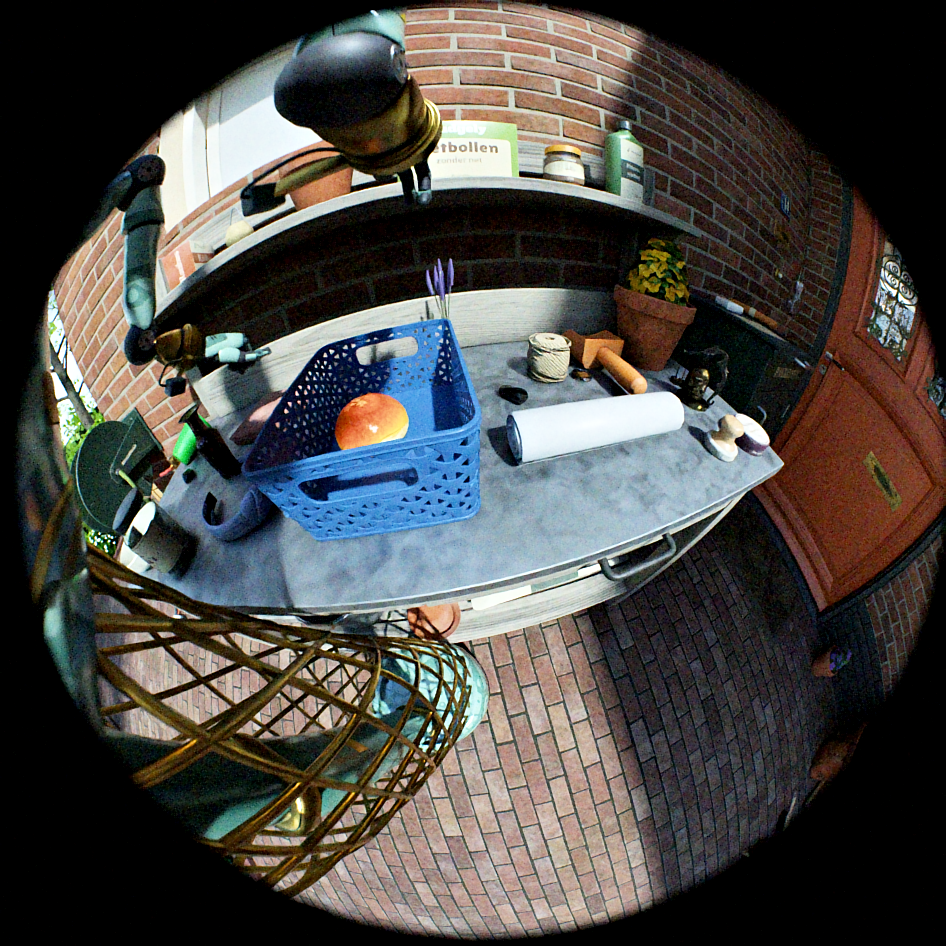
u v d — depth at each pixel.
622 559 0.835
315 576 0.213
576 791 0.416
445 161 0.211
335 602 0.197
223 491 0.292
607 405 0.273
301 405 0.263
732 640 0.677
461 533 0.244
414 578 0.215
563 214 0.394
